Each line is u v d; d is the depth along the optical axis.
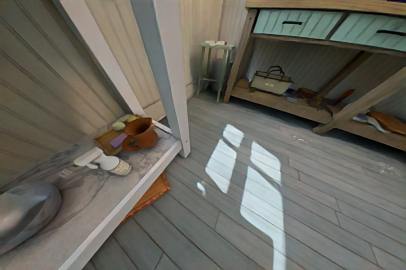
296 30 0.586
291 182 0.578
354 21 0.463
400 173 0.653
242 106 1.204
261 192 0.532
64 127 0.415
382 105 0.932
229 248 0.379
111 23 0.408
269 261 0.358
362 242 0.397
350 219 0.457
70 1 0.255
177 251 0.366
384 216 0.466
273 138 0.838
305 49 0.981
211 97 1.327
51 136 0.391
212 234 0.406
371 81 0.879
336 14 0.478
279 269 0.344
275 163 0.665
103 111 0.521
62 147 0.434
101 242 0.264
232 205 0.483
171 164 0.618
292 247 0.386
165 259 0.350
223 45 0.788
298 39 0.615
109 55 0.379
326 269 0.344
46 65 0.315
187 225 0.421
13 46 0.253
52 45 0.309
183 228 0.414
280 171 0.627
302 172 0.628
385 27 0.425
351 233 0.422
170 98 0.279
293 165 0.661
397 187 0.578
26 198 0.256
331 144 0.828
